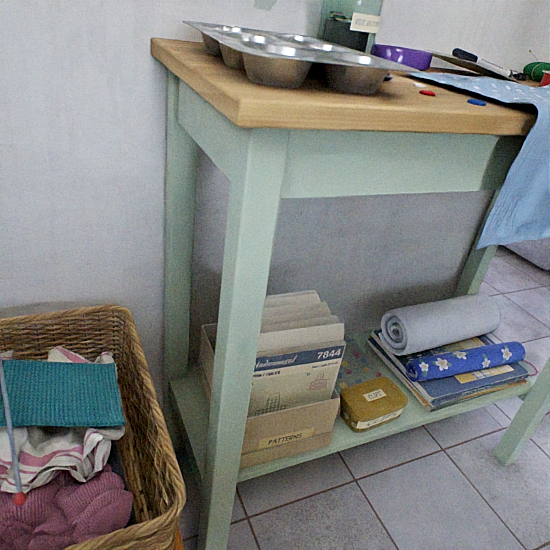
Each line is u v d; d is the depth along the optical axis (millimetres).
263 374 663
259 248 448
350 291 1031
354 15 599
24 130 605
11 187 634
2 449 494
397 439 1103
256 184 409
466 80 615
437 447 1100
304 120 373
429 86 562
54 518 510
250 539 854
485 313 1007
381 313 1119
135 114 650
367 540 883
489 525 945
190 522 866
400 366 949
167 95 654
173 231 706
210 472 630
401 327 932
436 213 1011
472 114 442
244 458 715
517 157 486
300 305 708
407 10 733
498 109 477
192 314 882
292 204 841
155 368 916
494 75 748
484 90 558
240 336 501
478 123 451
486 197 1051
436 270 1118
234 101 353
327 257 947
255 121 356
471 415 1205
